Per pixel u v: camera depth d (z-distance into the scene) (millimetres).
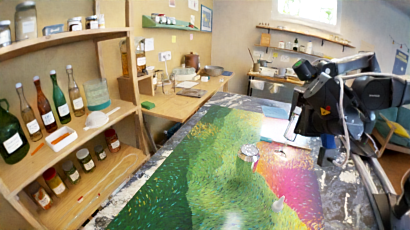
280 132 734
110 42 892
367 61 382
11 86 369
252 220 350
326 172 481
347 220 290
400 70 1336
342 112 202
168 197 414
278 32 2166
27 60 422
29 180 307
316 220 319
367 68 411
